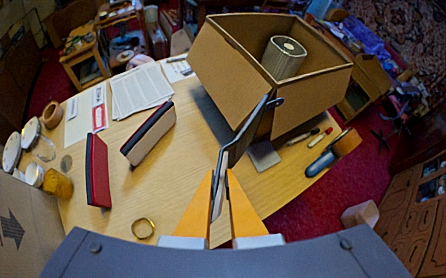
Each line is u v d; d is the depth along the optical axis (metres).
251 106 0.340
